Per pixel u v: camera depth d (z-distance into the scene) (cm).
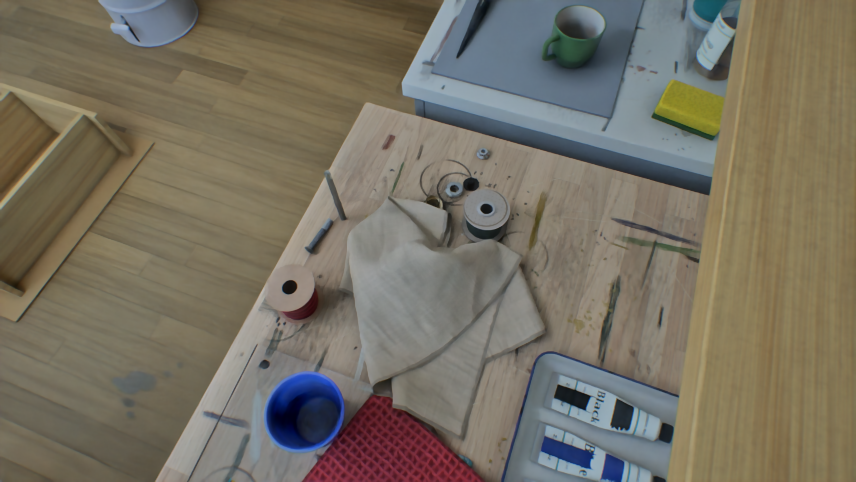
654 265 70.8
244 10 224.2
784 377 19.1
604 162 83.8
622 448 60.2
